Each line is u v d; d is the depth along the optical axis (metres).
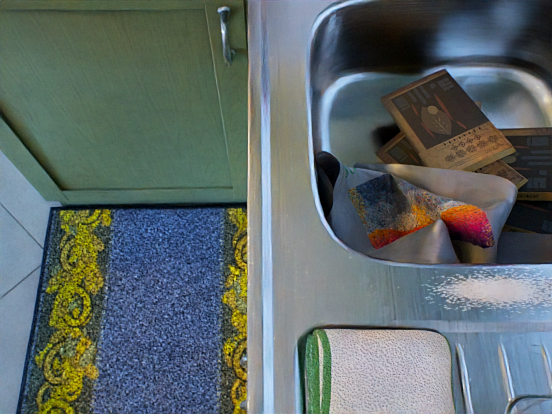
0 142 1.235
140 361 1.444
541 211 0.803
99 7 0.871
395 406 0.573
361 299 0.627
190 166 1.358
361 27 0.847
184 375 1.429
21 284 1.536
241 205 1.608
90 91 1.080
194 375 1.428
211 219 1.592
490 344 0.611
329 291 0.631
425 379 0.582
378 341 0.591
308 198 0.677
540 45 0.873
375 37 0.869
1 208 1.626
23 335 1.482
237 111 1.130
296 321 0.618
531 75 0.914
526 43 0.879
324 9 0.791
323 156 0.740
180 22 0.911
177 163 1.343
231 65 0.943
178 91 1.080
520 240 0.788
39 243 1.583
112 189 1.462
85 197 1.495
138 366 1.439
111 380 1.427
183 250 1.561
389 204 0.807
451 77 0.848
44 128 1.199
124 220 1.595
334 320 0.618
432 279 0.635
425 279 0.635
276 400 0.586
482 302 0.624
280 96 0.735
